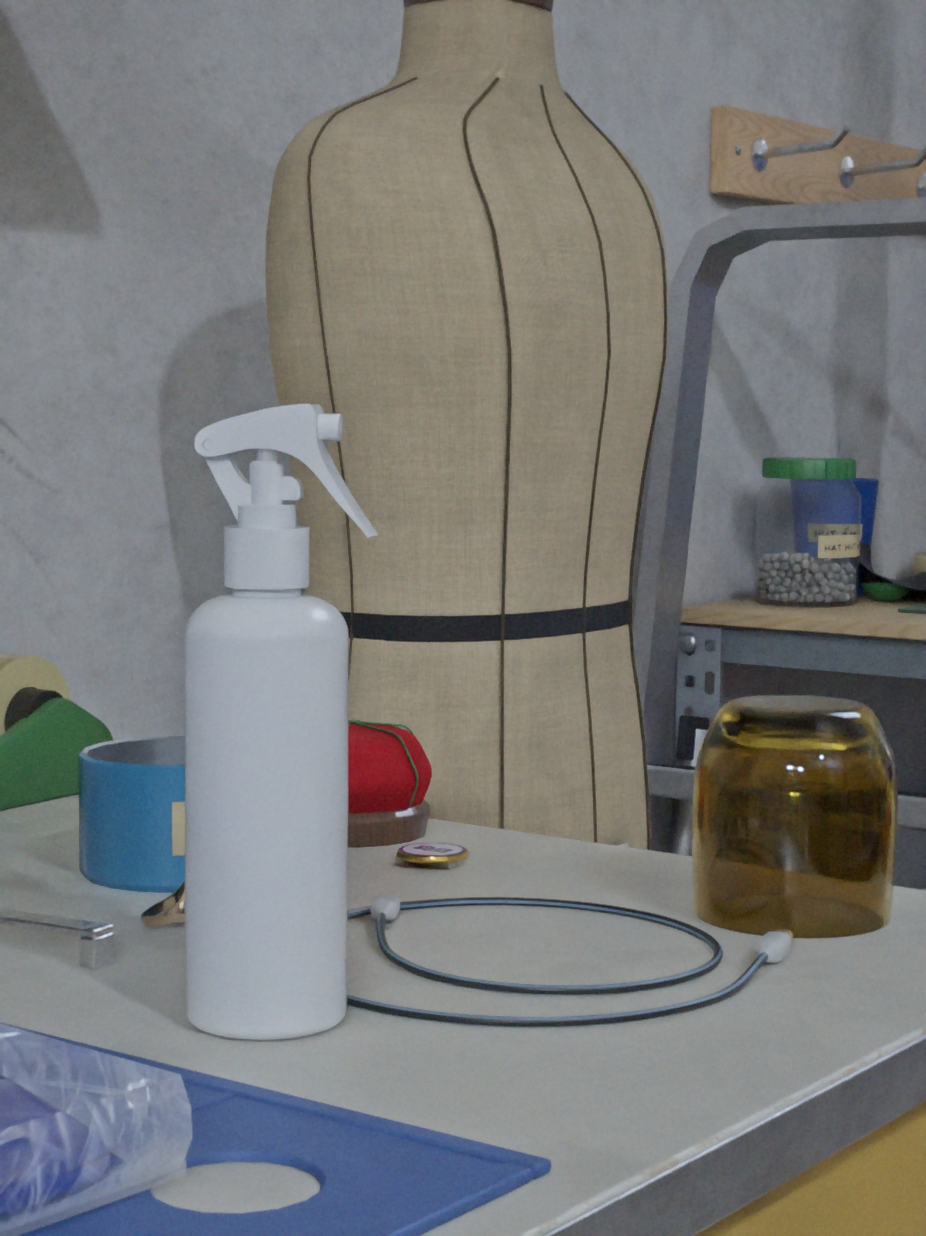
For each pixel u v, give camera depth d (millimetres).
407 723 1163
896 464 2130
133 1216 536
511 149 1170
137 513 1304
